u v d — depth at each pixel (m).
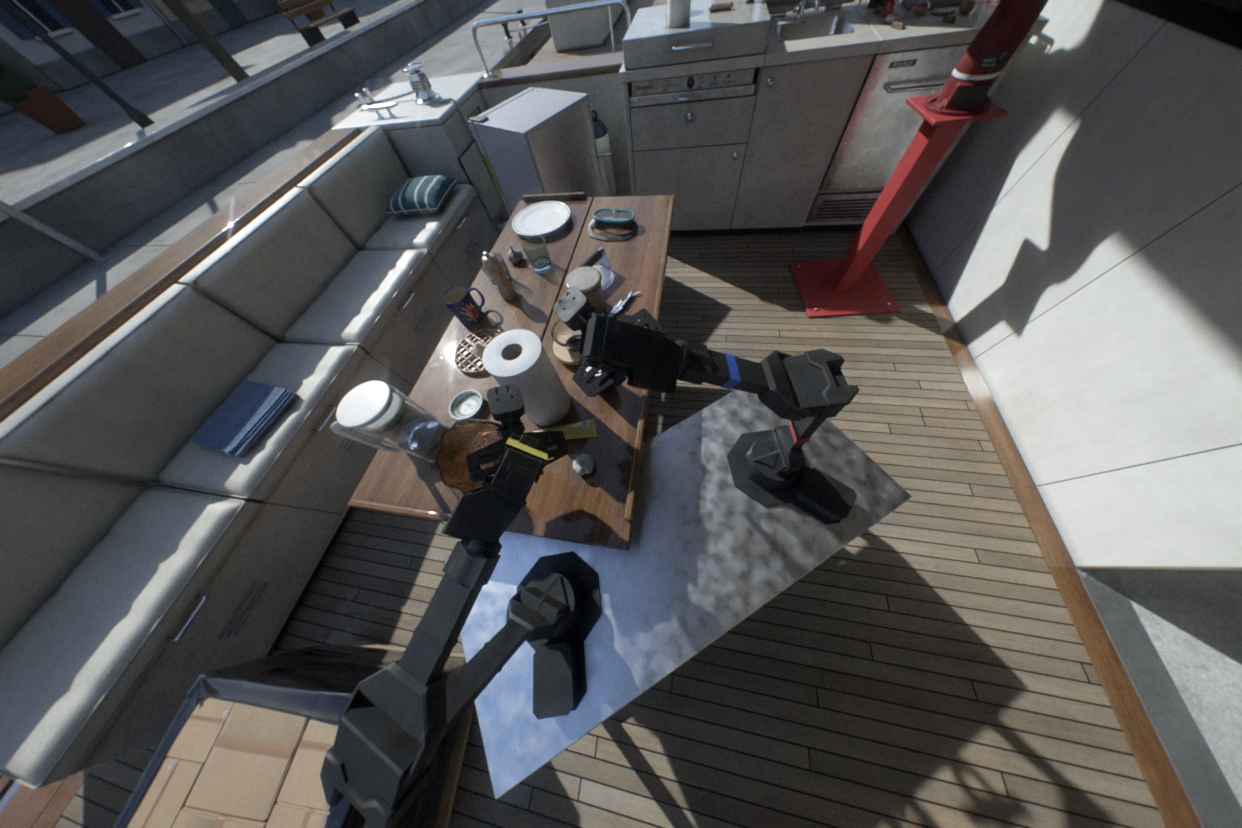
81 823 1.041
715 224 2.086
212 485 1.106
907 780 0.875
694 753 0.951
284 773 0.698
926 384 1.457
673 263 2.110
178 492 1.125
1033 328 1.249
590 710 0.598
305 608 1.294
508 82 2.021
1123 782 0.829
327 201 1.600
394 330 1.603
